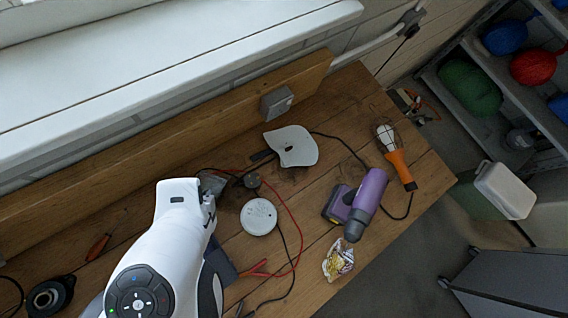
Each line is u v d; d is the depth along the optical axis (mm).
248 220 656
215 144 716
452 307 1625
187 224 328
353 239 513
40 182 449
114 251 605
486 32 1712
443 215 1832
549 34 1690
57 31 387
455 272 1707
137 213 643
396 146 865
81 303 561
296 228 710
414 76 2186
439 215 1825
